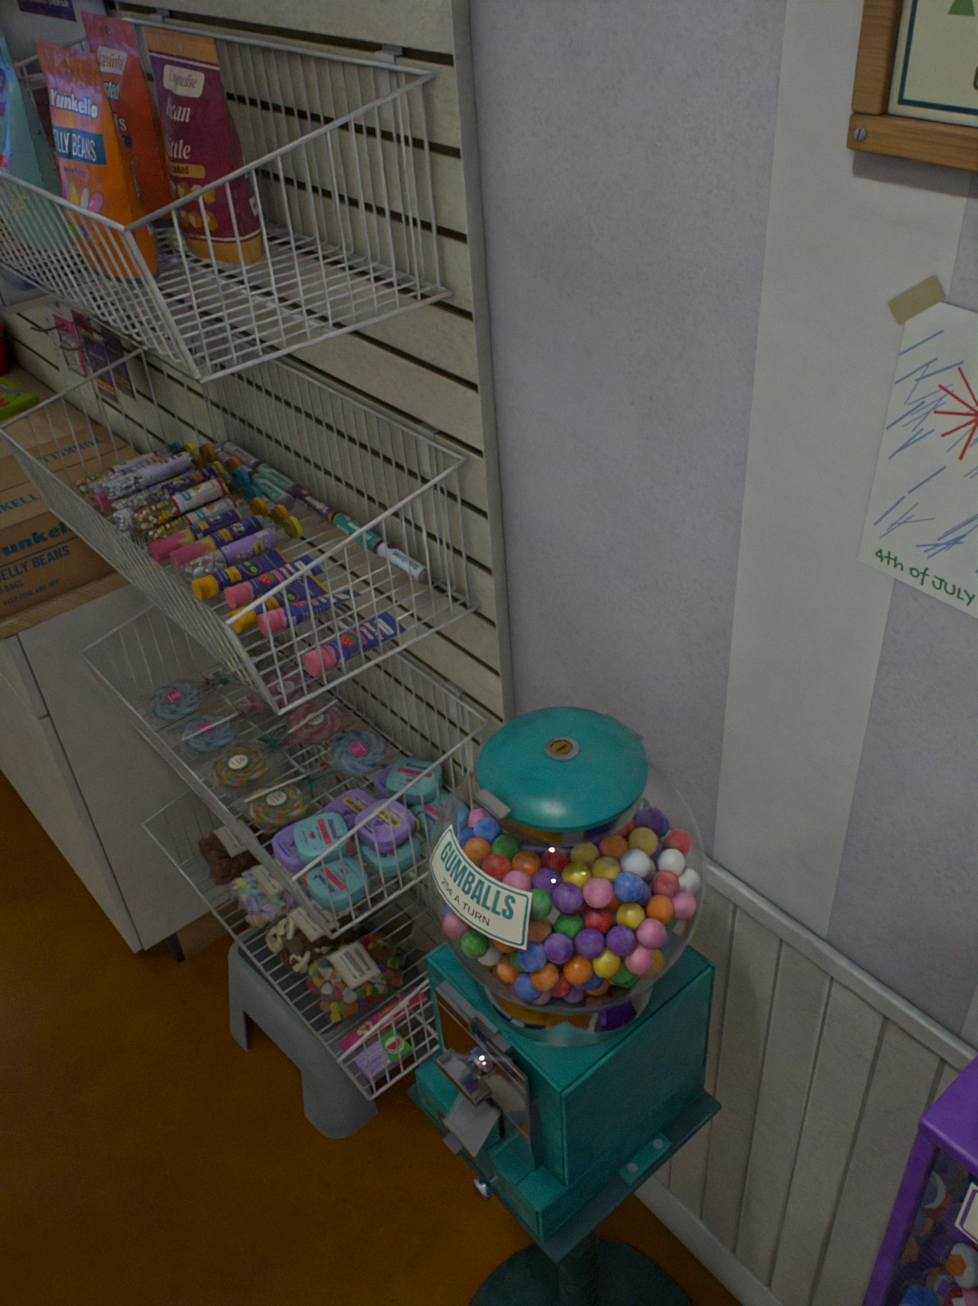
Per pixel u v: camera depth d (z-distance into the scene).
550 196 0.968
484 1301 1.668
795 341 0.834
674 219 0.873
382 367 1.272
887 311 0.764
